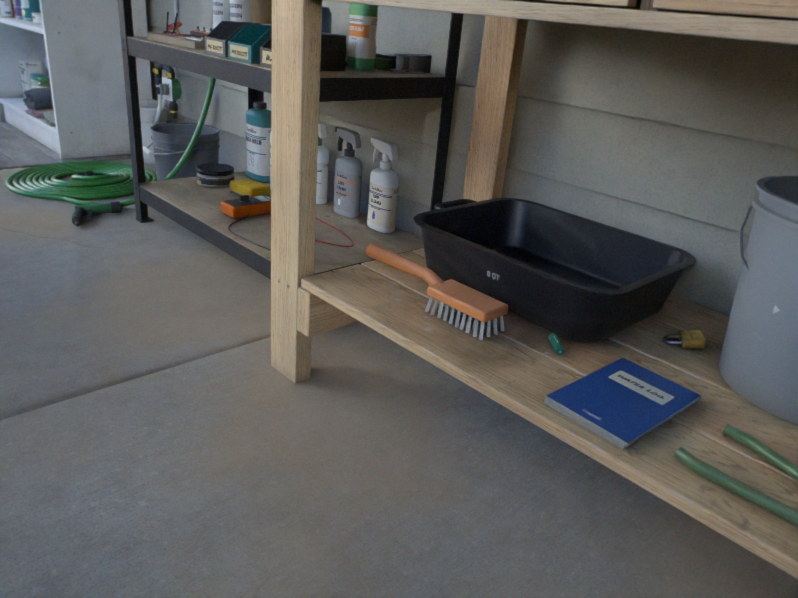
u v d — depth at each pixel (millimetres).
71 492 953
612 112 1324
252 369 1306
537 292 1043
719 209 1215
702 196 1234
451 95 1572
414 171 1789
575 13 670
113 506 934
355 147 1805
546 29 1402
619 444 783
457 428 1181
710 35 582
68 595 794
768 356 867
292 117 1075
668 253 1187
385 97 1435
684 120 1224
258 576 844
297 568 861
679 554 943
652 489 738
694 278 1281
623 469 760
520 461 1109
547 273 1010
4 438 1050
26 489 950
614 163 1351
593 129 1373
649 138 1290
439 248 1184
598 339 1032
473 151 1501
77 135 2658
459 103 1622
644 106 1275
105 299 1536
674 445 799
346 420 1175
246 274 1744
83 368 1257
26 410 1130
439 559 896
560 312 1023
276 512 951
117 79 2687
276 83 1087
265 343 1408
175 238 1946
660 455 777
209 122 2555
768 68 1110
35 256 1733
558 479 1074
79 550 857
